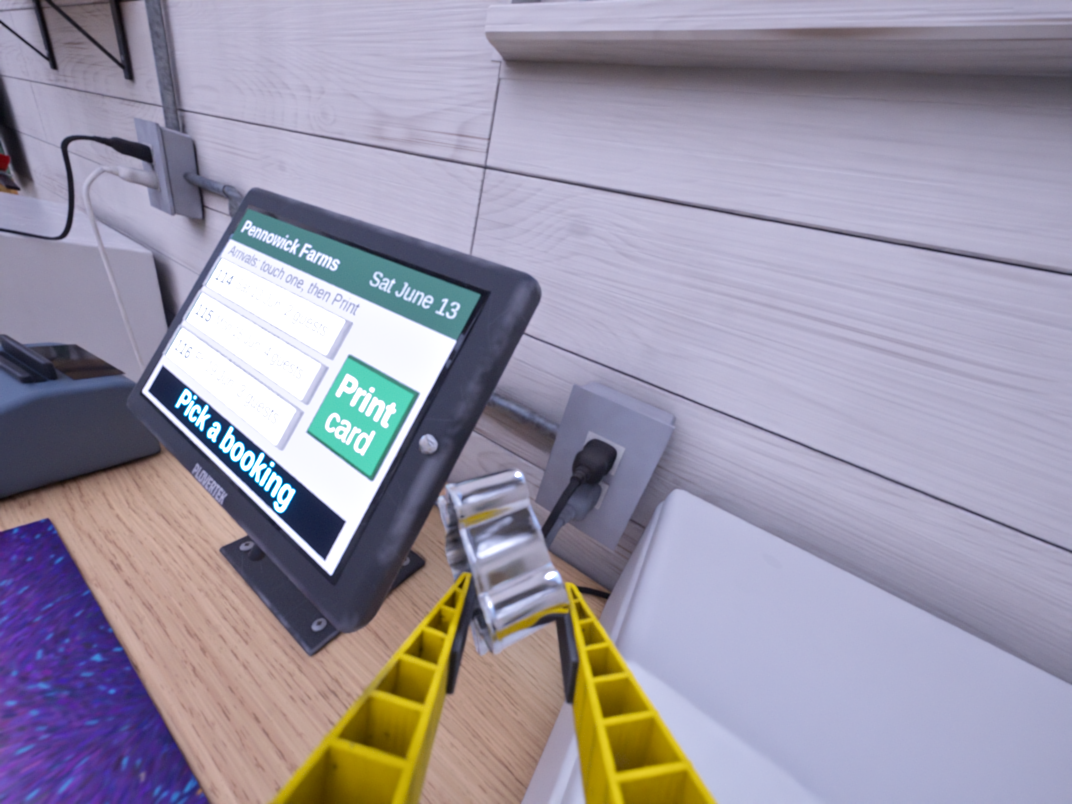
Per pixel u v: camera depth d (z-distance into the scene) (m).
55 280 0.636
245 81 0.468
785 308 0.238
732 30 0.196
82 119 0.790
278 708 0.214
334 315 0.192
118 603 0.241
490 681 0.259
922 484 0.226
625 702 0.076
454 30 0.307
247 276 0.226
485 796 0.204
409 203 0.380
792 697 0.138
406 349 0.173
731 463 0.281
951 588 0.232
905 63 0.182
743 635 0.159
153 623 0.236
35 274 0.616
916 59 0.177
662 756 0.063
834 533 0.257
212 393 0.212
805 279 0.229
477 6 0.292
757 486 0.275
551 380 0.346
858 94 0.197
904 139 0.193
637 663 0.134
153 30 0.515
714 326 0.262
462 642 0.086
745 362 0.258
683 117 0.240
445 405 0.160
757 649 0.154
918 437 0.221
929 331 0.207
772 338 0.246
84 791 0.169
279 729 0.206
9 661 0.201
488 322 0.162
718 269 0.252
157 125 0.530
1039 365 0.190
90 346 0.704
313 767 0.051
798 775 0.114
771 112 0.217
